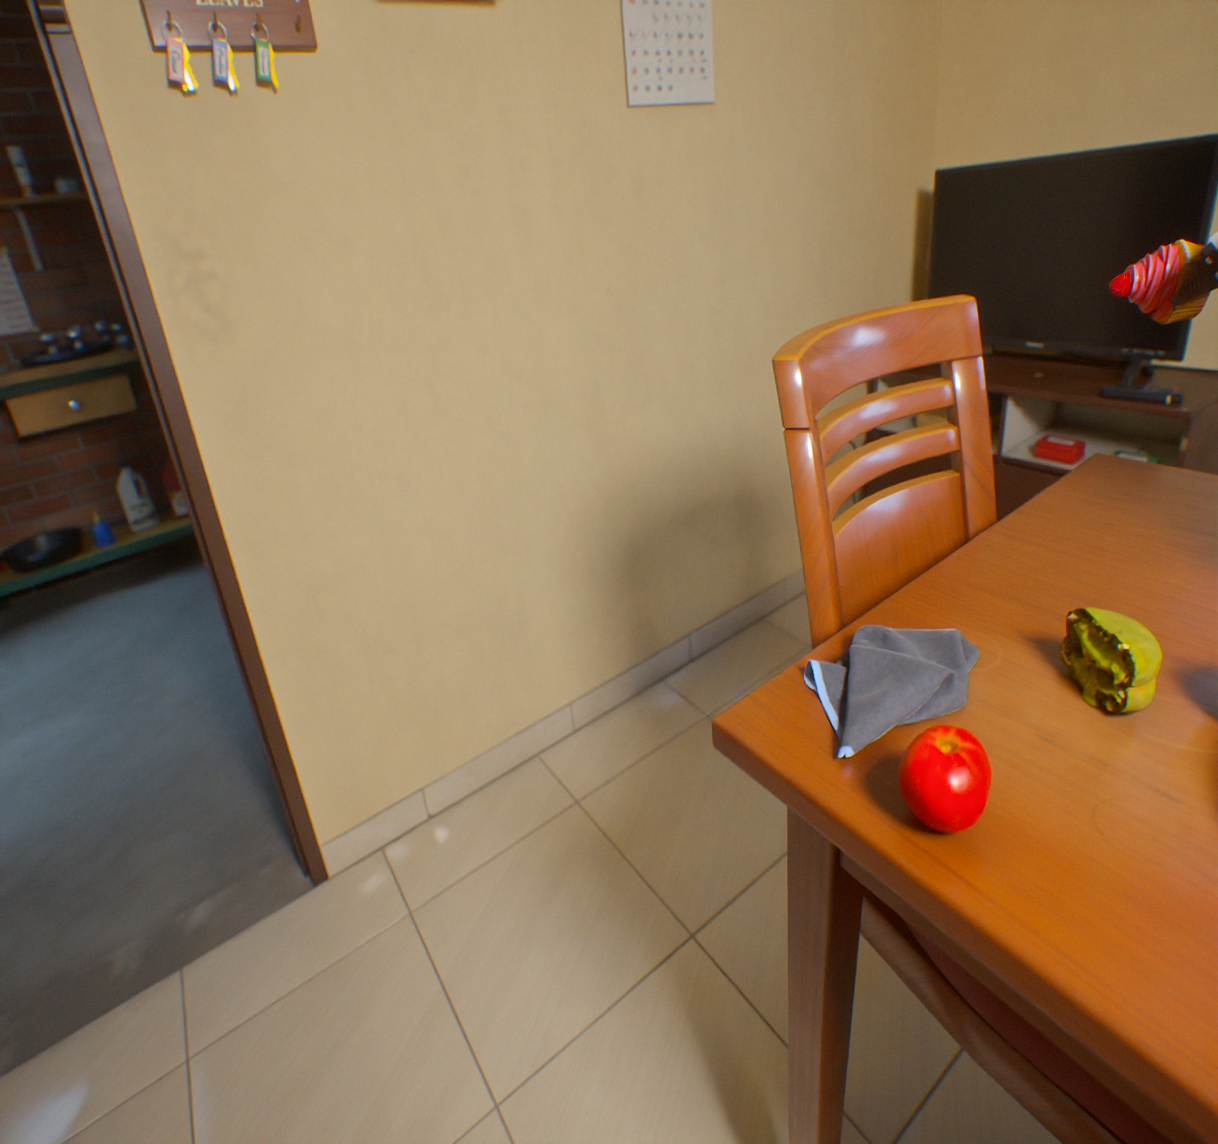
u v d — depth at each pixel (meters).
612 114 1.550
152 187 1.098
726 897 1.413
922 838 0.478
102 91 1.036
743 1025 1.188
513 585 1.697
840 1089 0.756
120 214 1.080
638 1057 1.165
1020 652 0.641
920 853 0.468
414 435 1.457
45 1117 1.196
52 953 1.495
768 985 1.243
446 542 1.561
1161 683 0.580
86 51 1.015
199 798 1.877
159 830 1.786
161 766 2.018
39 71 2.869
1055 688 0.592
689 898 1.422
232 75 1.099
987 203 1.951
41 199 2.810
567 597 1.805
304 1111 1.154
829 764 0.551
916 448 0.921
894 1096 1.064
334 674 1.476
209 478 1.246
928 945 0.753
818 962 0.663
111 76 1.038
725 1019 1.201
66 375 2.810
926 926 0.537
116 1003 1.370
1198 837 0.449
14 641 2.872
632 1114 1.091
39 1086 1.244
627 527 1.872
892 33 2.031
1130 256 1.699
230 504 1.278
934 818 0.457
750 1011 1.207
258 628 1.360
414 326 1.402
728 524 2.109
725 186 1.793
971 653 0.632
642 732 1.889
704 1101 1.094
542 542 1.718
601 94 1.523
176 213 1.125
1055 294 1.864
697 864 1.493
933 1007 0.761
